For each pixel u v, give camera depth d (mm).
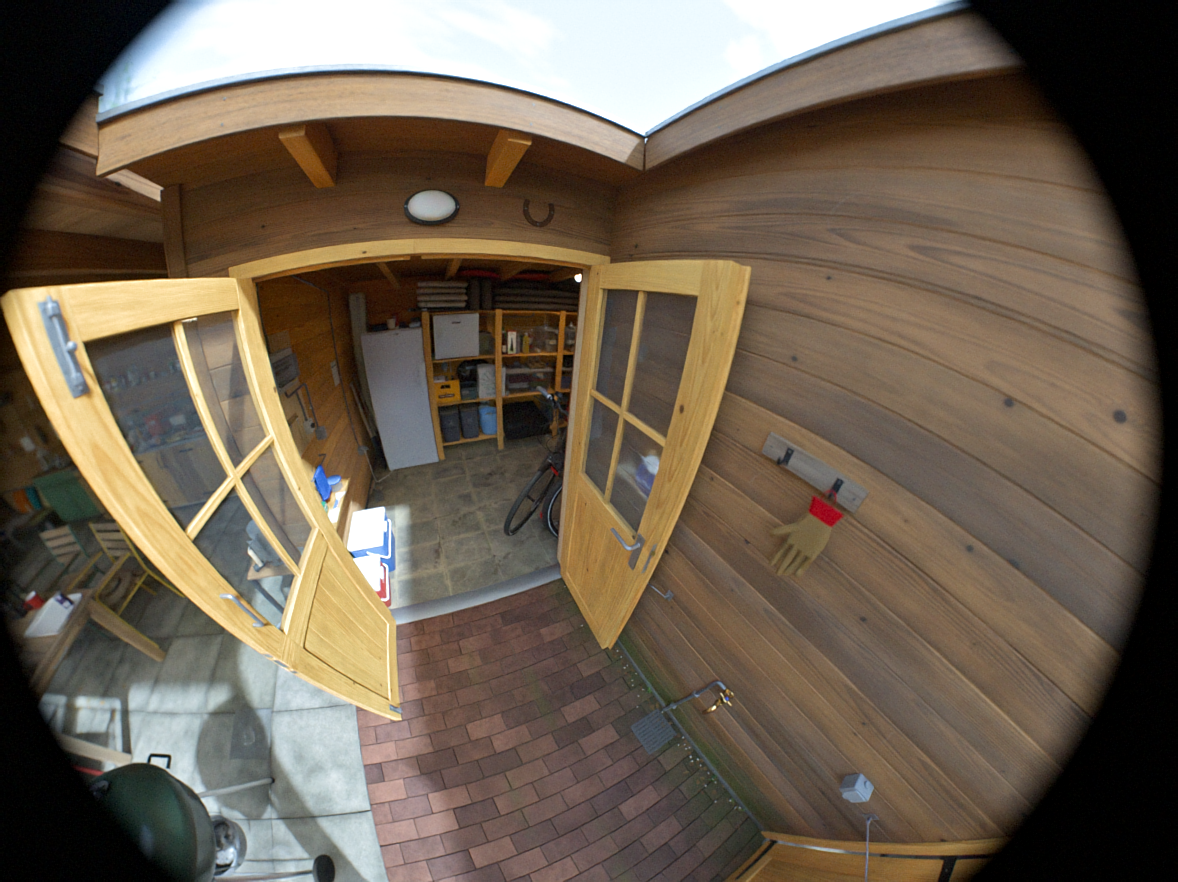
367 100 240
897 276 258
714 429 765
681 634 986
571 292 3051
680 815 577
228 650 748
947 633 187
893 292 275
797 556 503
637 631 1295
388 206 582
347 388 2168
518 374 3237
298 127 209
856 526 413
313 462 1330
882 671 293
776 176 383
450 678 1191
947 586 212
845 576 429
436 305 2272
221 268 370
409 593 1634
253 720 518
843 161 243
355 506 1964
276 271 486
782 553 544
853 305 356
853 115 168
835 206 307
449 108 330
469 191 672
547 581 1910
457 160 595
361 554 1552
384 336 2131
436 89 288
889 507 345
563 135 469
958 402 208
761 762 538
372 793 514
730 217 536
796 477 550
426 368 2581
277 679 791
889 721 229
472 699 1109
